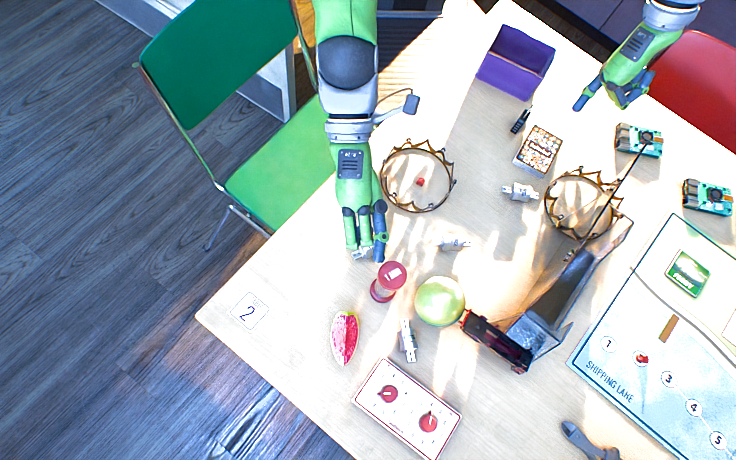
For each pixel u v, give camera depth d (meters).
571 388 0.749
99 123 1.603
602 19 1.849
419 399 0.699
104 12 1.747
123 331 1.398
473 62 0.938
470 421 0.713
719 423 0.759
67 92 1.625
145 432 1.320
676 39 0.654
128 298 1.430
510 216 0.836
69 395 1.327
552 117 0.919
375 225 0.638
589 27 1.977
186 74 0.907
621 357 0.774
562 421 0.731
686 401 0.764
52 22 1.706
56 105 1.604
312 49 1.813
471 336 0.727
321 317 0.736
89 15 1.735
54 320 1.385
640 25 0.679
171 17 1.532
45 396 1.319
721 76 1.023
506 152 0.879
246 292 0.734
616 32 1.852
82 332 1.383
